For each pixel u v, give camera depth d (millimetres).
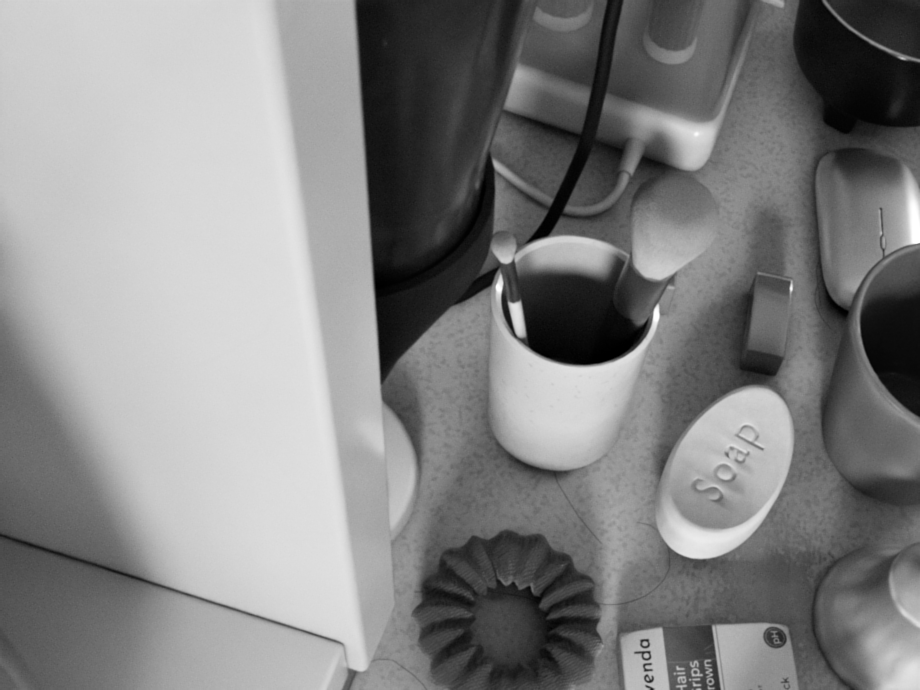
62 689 199
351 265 127
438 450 574
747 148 686
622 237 645
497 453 578
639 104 633
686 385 613
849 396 543
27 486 184
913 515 604
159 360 137
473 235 223
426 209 200
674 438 599
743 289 644
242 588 200
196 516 176
